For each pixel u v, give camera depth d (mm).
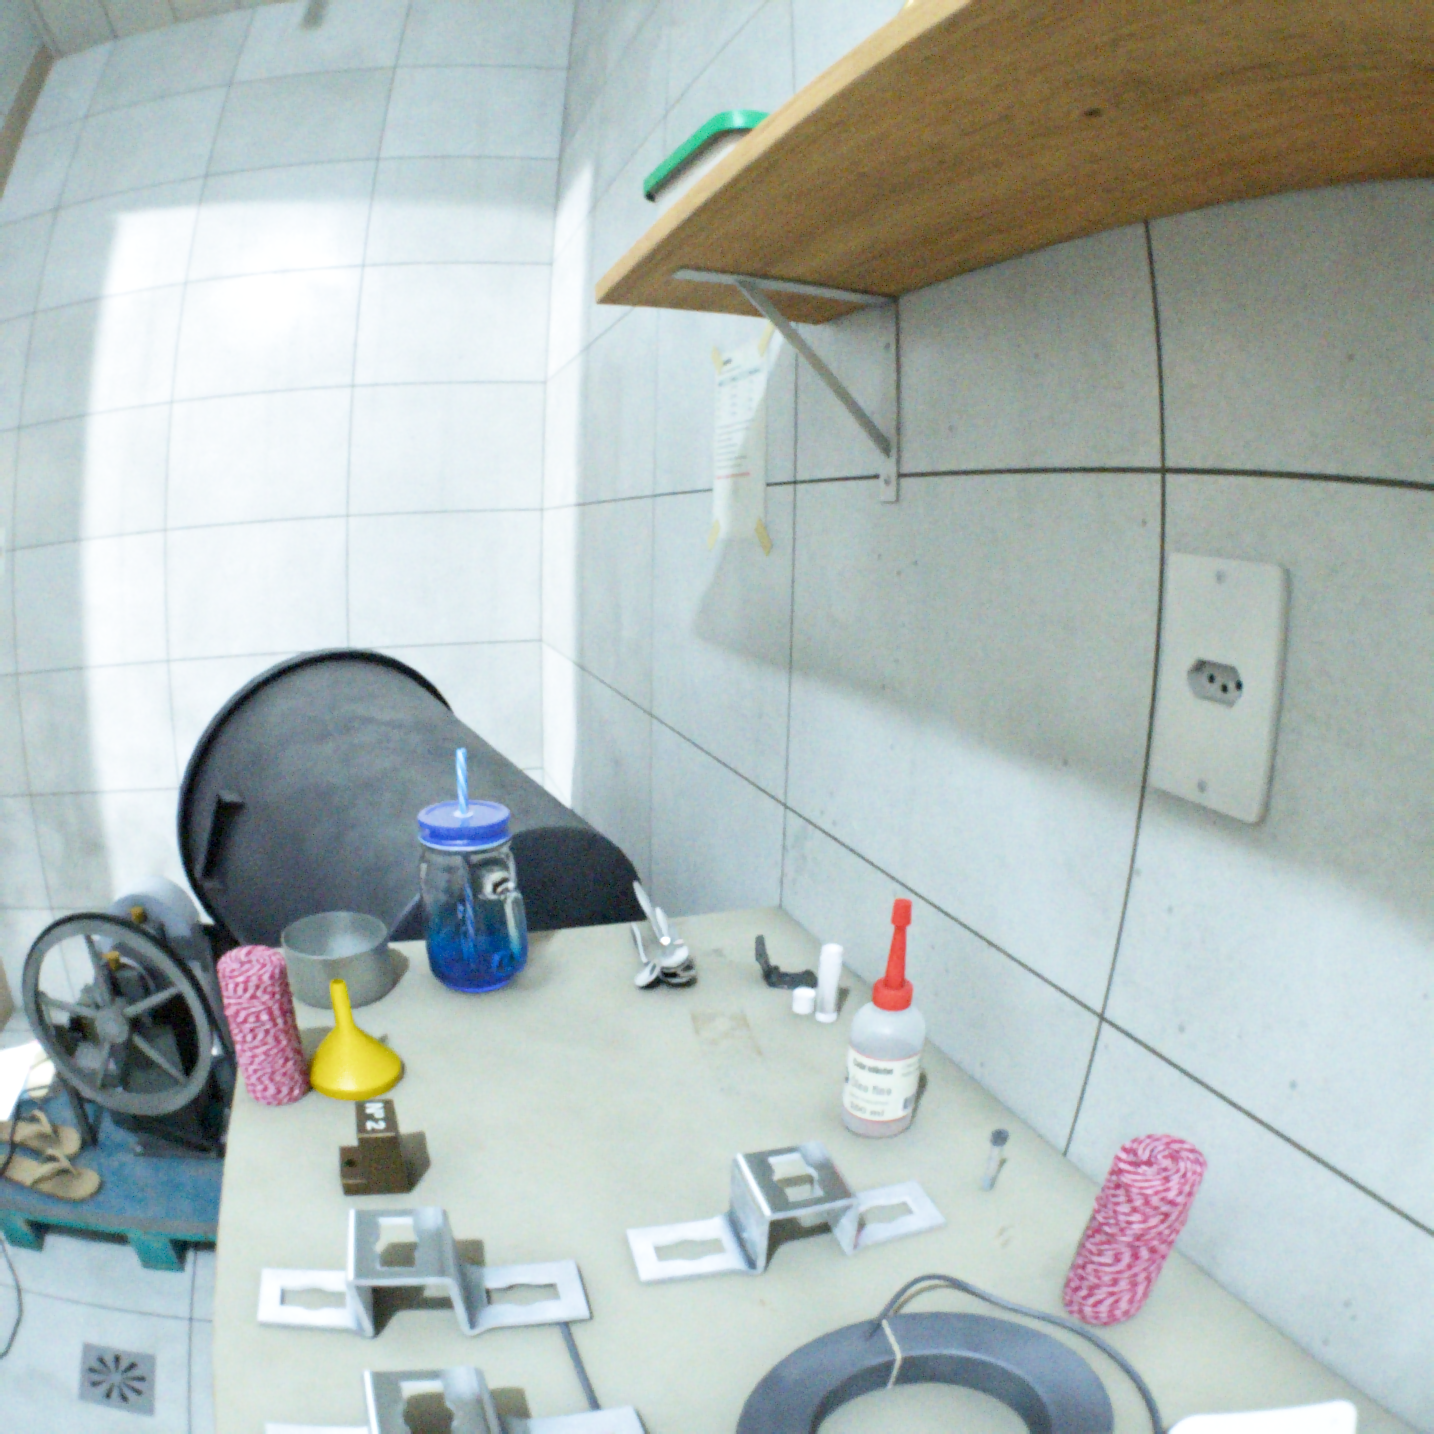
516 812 1147
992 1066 573
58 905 1819
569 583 1798
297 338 1784
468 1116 537
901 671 675
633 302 677
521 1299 378
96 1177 1108
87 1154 1176
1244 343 339
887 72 266
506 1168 487
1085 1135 476
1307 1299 283
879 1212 453
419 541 1988
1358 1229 266
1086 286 437
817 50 678
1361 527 294
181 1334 959
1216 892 392
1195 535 394
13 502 1599
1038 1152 496
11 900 1763
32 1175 1017
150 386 1679
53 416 1594
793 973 753
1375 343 263
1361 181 233
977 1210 447
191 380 1715
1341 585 310
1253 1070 357
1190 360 376
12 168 1320
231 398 1761
